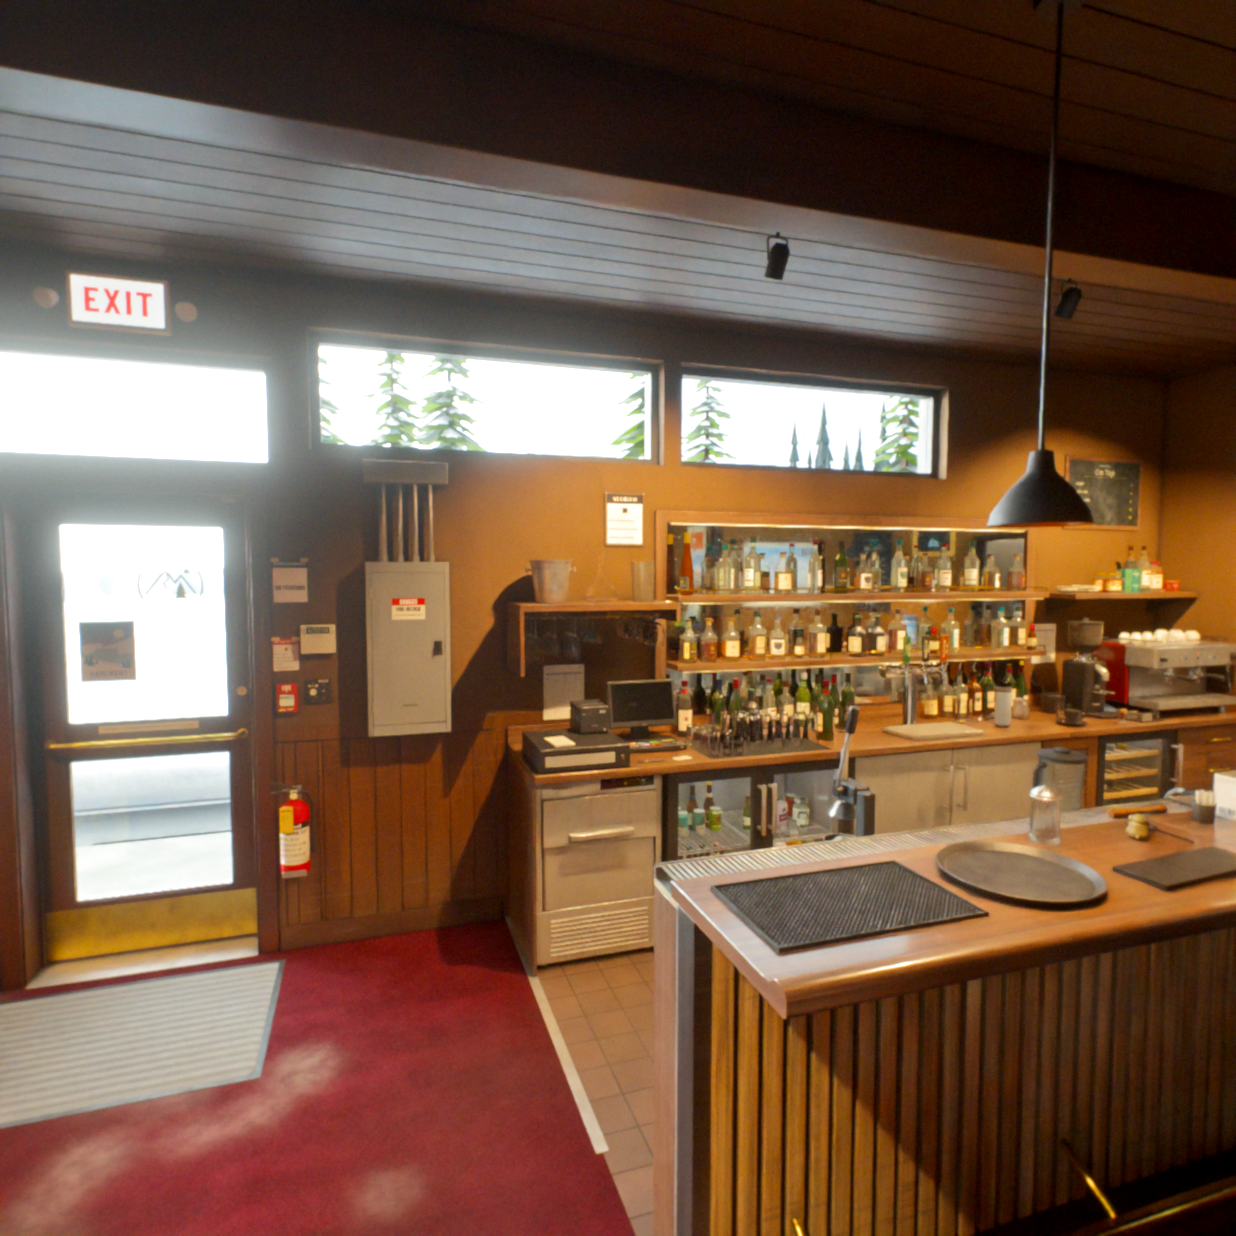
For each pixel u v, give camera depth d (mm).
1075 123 2183
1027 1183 1956
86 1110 2509
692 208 2099
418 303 3576
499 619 3789
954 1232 1890
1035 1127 1974
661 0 1713
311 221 2794
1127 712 4465
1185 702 4517
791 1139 1720
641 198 2043
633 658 4026
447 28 1778
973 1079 1879
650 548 4018
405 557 3628
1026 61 1918
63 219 2791
